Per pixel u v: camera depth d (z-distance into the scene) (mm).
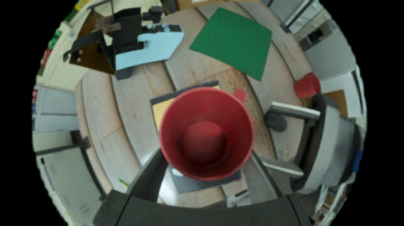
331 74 473
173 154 97
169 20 329
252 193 64
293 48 320
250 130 85
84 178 827
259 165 67
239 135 112
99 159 331
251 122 84
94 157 332
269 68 322
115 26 117
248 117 86
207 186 318
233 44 322
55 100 327
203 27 324
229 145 150
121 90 330
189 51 327
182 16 328
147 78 328
